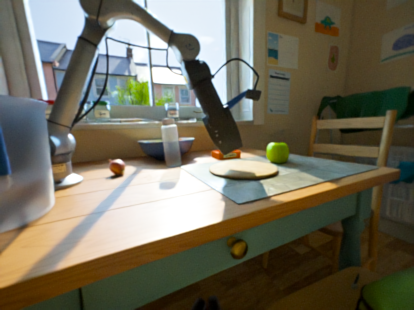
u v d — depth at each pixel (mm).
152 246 217
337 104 1286
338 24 1434
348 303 441
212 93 496
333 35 1427
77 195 381
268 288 970
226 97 1245
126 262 206
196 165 627
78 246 212
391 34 1304
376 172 473
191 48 475
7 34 752
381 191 883
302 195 338
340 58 1503
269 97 1225
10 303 166
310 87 1392
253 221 284
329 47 1424
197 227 243
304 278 1026
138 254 211
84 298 232
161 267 273
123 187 423
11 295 166
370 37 1406
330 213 466
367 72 1438
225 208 296
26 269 182
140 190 398
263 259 1101
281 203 308
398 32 1274
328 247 1272
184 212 287
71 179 451
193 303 903
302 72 1335
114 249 204
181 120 1121
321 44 1384
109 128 811
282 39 1212
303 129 1417
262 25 1101
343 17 1451
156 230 239
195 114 1163
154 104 1052
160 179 479
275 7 1157
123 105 978
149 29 466
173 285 285
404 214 1268
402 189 1261
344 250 567
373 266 955
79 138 792
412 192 1227
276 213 305
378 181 450
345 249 564
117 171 528
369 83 1432
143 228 245
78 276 187
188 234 236
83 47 420
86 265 189
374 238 924
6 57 758
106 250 203
